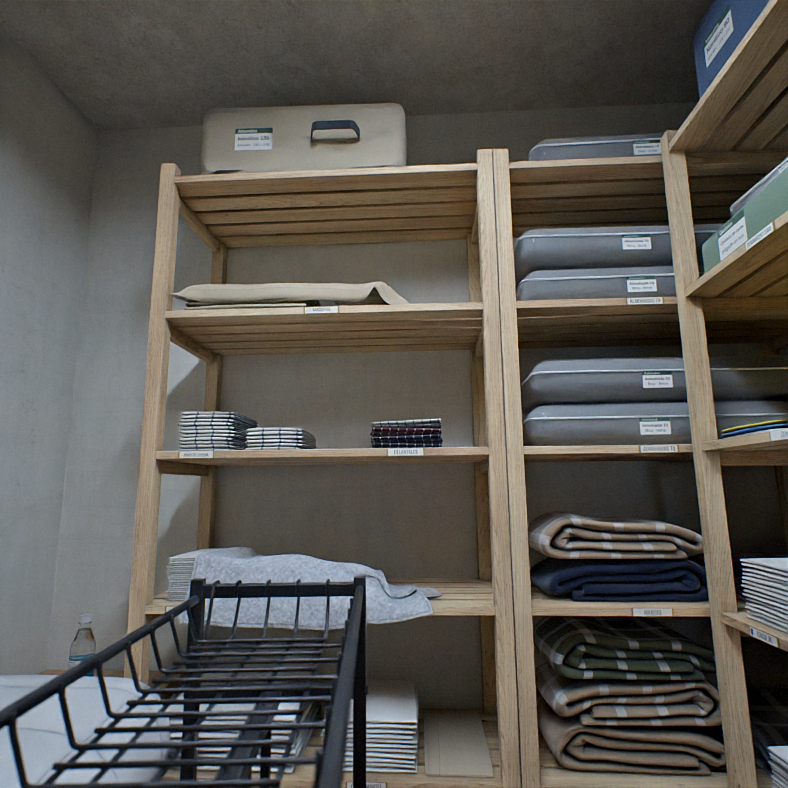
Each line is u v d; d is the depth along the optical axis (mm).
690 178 1582
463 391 1872
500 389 1409
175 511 1859
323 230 1873
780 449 1288
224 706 1386
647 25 1675
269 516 1837
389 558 1789
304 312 1479
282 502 1842
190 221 1729
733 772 1192
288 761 424
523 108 2036
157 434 1447
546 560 1615
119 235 2055
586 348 1872
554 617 1567
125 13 1616
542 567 1573
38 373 1782
